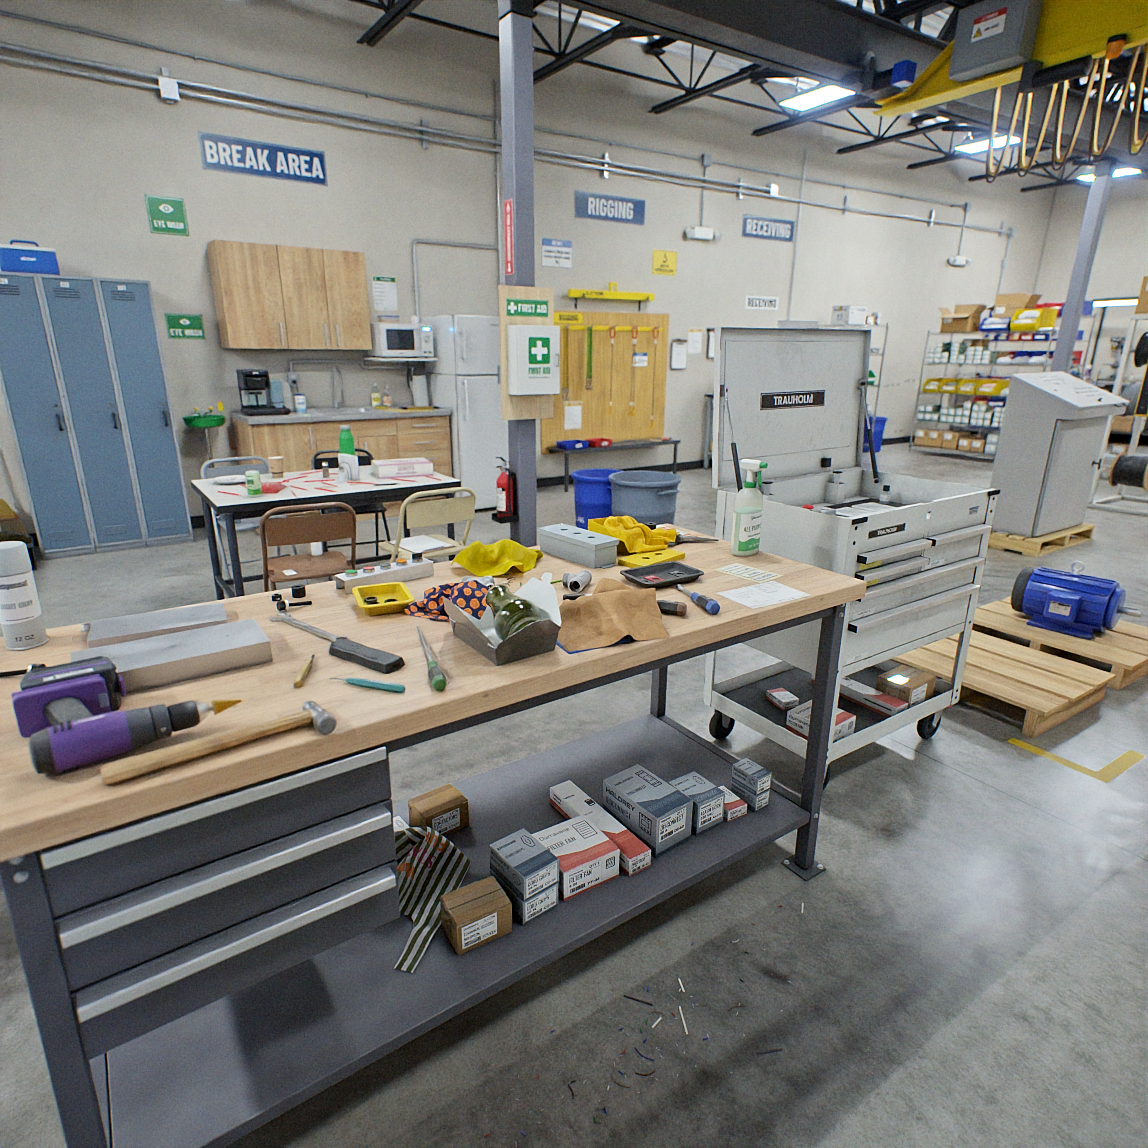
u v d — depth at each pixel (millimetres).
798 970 1765
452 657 1373
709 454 8974
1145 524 6162
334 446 5774
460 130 6291
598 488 5102
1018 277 11856
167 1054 1347
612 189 7267
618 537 2011
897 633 2398
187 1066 1325
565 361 7449
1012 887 2046
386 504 6209
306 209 5775
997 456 5358
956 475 8463
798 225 8793
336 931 1240
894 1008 1672
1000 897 2008
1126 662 3194
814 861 2123
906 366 10796
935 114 6263
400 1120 1429
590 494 5132
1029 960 1809
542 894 1641
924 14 6384
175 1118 1240
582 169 7029
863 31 5168
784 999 1688
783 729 2440
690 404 8585
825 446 2825
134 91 5025
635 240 7571
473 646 1406
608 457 8096
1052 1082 1520
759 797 2017
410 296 6402
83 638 1457
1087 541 5629
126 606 4155
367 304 5903
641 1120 1429
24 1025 1634
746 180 8199
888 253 9901
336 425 5741
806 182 8720
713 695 2700
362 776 1191
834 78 5398
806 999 1689
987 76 5000
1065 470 5237
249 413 5525
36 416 4790
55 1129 1425
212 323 5609
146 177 5170
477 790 2115
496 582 1808
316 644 1430
